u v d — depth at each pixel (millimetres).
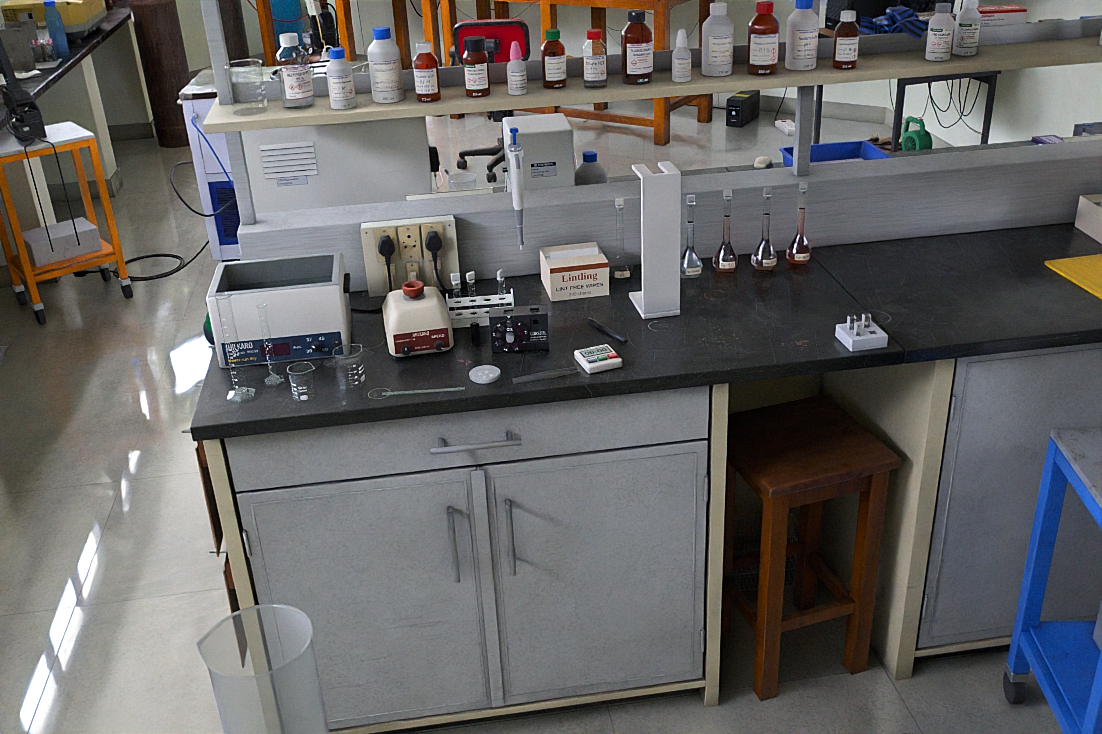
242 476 2013
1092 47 2369
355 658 2239
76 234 4407
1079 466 2004
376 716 2316
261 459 2003
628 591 2263
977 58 2323
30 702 2545
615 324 2214
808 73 2270
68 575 2969
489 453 2067
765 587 2308
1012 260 2418
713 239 2491
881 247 2519
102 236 5393
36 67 5241
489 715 2355
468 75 2190
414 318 2087
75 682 2598
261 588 2129
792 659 2560
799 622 2391
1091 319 2139
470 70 2183
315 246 2363
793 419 2398
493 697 2333
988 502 2295
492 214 2389
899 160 2571
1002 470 2262
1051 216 2589
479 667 2297
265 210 2557
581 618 2277
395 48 2167
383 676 2271
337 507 2072
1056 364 2163
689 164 6018
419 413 1969
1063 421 2228
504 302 2218
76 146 4331
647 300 2215
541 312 2094
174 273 4911
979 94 5459
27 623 2798
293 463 2016
